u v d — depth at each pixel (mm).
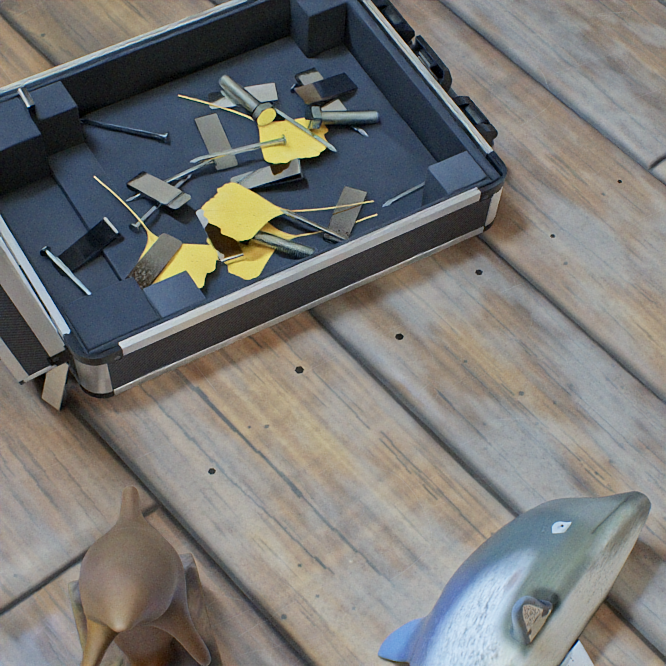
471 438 1092
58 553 1039
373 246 1111
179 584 799
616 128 1240
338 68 1253
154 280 1130
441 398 1108
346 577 1036
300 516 1058
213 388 1106
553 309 1150
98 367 1055
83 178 1179
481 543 1051
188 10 1289
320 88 1220
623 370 1125
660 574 1045
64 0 1291
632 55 1280
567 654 975
